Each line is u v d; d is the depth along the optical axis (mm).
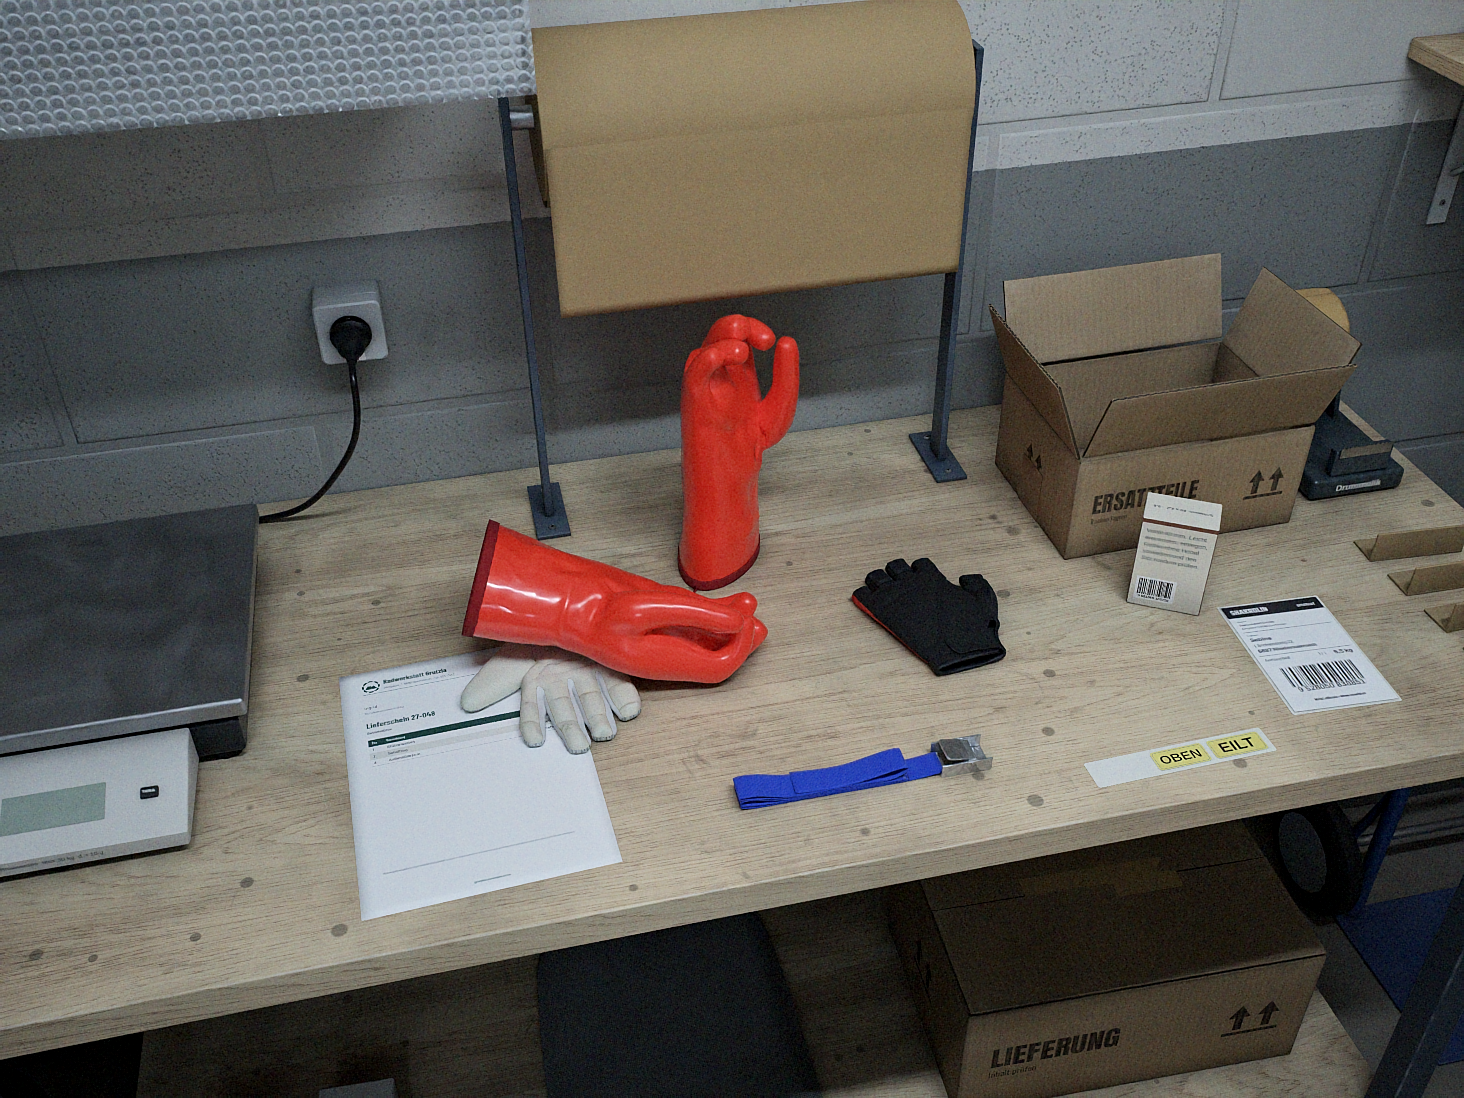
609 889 1141
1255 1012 1759
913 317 1633
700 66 1251
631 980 1917
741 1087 1787
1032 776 1233
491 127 1396
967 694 1317
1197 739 1266
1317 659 1348
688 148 1272
